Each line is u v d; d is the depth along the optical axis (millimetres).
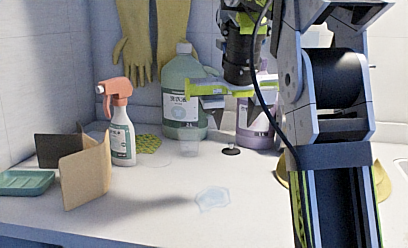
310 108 288
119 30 1115
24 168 835
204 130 1021
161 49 1056
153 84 1146
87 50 1131
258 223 626
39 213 651
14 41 821
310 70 292
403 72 969
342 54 303
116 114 822
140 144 976
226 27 525
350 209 324
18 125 855
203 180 784
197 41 1070
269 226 618
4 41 792
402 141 1009
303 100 300
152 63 1124
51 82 965
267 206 682
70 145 811
